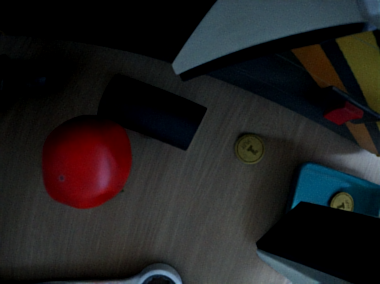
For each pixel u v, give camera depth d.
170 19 0.120
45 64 0.160
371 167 0.274
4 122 0.162
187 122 0.173
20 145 0.175
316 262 0.064
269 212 0.258
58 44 0.157
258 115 0.230
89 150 0.145
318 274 0.065
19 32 0.128
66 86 0.174
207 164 0.231
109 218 0.219
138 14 0.116
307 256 0.067
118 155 0.162
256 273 0.270
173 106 0.168
